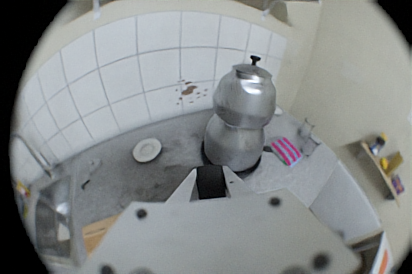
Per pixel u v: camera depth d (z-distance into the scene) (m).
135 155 0.348
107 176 0.287
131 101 0.364
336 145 0.723
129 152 0.367
